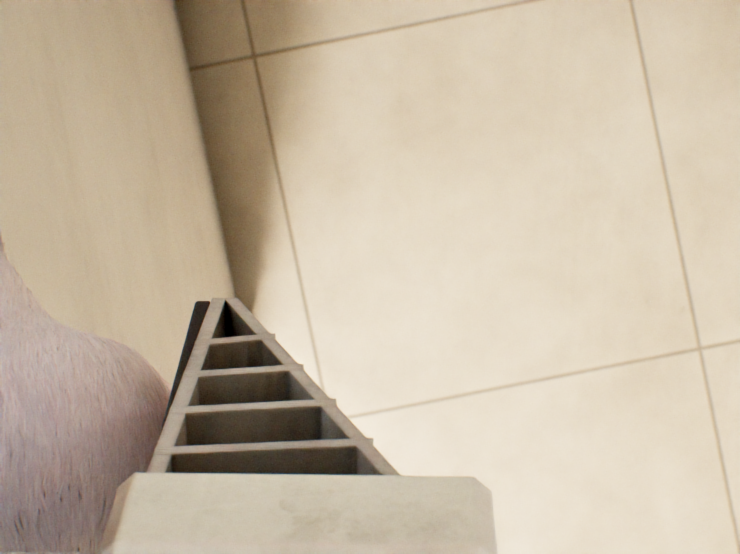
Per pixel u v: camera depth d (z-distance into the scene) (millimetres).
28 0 631
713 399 1140
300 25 1136
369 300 1142
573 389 1141
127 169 785
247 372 144
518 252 1139
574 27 1132
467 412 1143
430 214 1139
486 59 1134
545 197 1137
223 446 127
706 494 1142
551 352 1141
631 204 1136
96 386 153
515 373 1142
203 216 1049
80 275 623
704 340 1139
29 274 540
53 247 585
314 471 129
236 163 1140
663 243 1137
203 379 144
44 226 578
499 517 1146
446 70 1135
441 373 1143
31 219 560
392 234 1140
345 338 1143
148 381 162
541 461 1144
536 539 1146
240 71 1138
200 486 112
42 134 606
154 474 114
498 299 1140
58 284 581
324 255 1141
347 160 1139
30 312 168
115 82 802
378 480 113
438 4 1134
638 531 1144
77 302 607
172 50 1064
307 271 1142
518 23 1133
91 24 766
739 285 1137
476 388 1143
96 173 700
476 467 1145
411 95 1136
